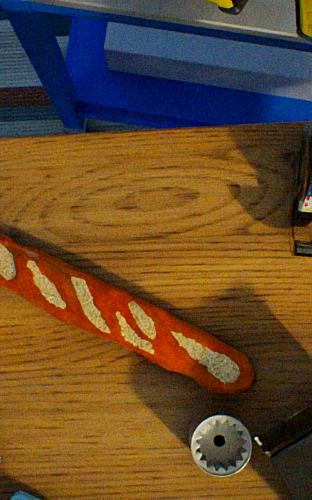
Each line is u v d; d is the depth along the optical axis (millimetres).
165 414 626
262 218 635
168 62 1090
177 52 1074
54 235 633
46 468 623
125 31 1075
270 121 1171
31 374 627
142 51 1074
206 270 633
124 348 629
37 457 623
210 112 1172
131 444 624
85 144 638
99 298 605
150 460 623
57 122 1392
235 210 636
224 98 1173
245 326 630
